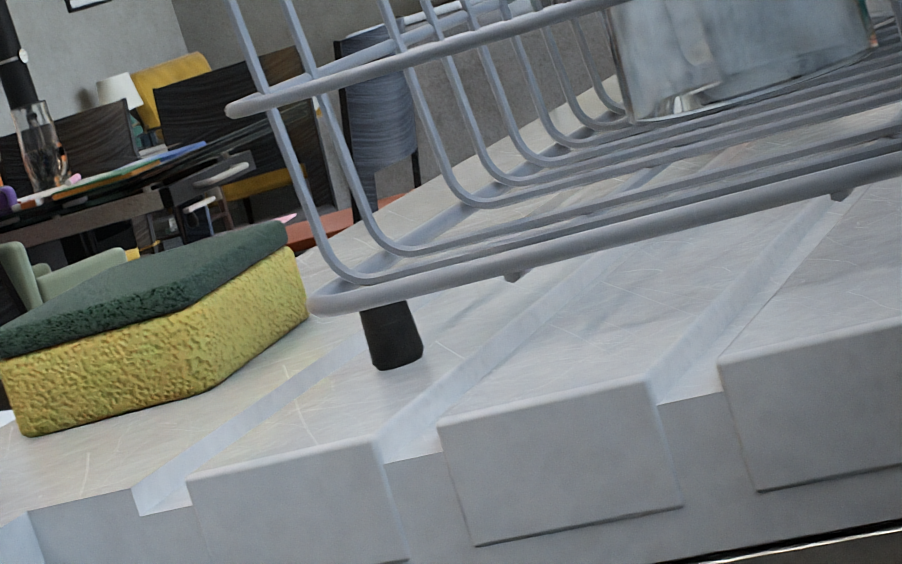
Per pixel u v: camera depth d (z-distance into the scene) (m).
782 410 0.457
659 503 0.473
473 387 0.546
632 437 0.471
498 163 0.989
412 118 5.298
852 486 0.456
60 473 0.573
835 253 0.531
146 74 10.710
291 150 0.570
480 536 0.491
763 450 0.461
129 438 0.591
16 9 10.226
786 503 0.463
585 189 0.829
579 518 0.481
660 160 0.626
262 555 0.514
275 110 0.568
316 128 6.012
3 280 4.355
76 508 0.531
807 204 0.615
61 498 0.538
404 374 0.555
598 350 0.507
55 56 10.430
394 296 0.537
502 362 0.564
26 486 0.570
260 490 0.510
